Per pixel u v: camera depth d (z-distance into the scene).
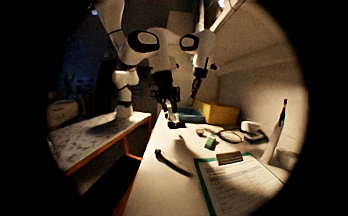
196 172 0.176
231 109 0.540
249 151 0.245
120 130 0.441
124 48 0.218
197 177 0.161
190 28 0.769
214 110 0.528
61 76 2.082
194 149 0.275
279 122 0.154
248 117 0.492
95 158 0.896
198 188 0.131
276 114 0.283
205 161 0.213
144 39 0.208
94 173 0.655
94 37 1.758
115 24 0.201
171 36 0.435
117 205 0.332
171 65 0.308
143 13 1.304
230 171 0.166
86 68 2.282
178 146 0.288
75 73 2.227
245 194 0.093
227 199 0.094
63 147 0.158
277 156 0.165
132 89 2.631
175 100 0.308
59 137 0.185
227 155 0.215
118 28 0.223
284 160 0.124
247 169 0.160
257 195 0.079
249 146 0.278
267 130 0.315
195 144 0.307
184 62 0.840
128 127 0.502
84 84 2.383
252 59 0.395
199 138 0.356
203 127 0.490
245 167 0.169
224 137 0.370
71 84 2.264
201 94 0.911
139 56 0.242
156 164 0.193
